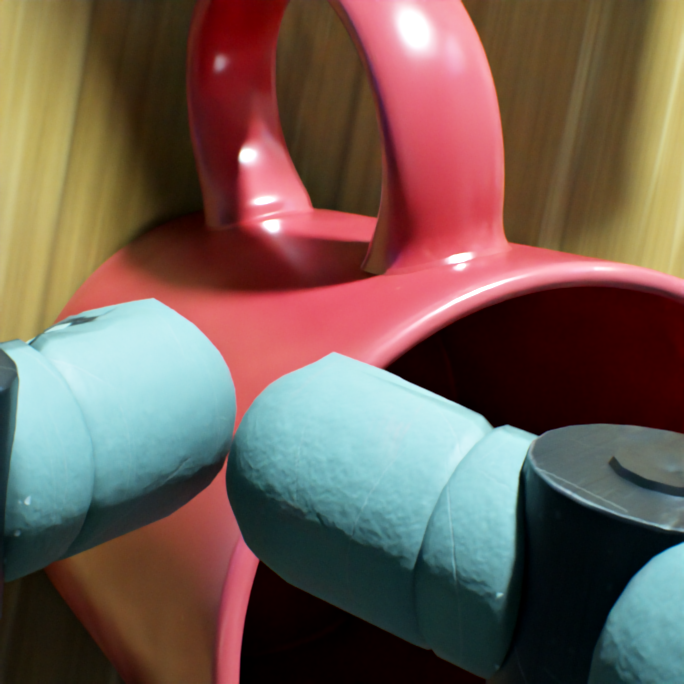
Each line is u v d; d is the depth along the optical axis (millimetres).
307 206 215
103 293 216
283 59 237
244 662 244
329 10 239
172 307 190
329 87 241
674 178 272
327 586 90
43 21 220
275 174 216
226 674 141
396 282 156
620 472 80
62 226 226
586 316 195
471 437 86
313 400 91
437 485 84
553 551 78
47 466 85
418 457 85
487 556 81
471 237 159
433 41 157
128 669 178
